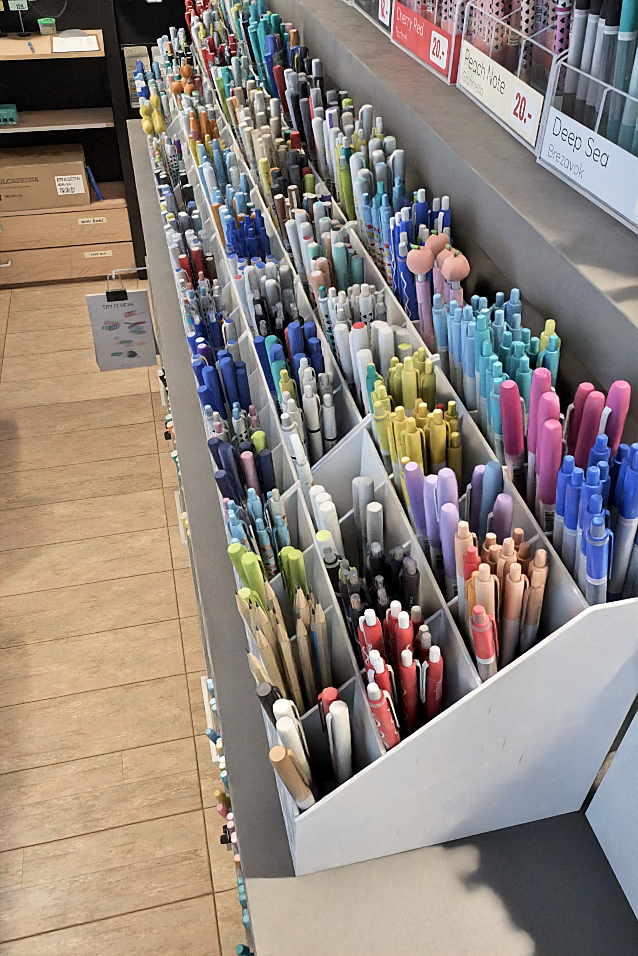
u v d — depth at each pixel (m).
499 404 0.471
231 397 0.743
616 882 0.540
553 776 0.529
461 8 0.743
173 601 2.021
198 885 1.498
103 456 2.455
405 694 0.456
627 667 0.455
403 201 0.657
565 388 0.576
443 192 0.672
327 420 0.630
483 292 0.692
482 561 0.445
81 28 2.905
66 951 1.409
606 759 0.609
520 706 0.456
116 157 3.225
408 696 0.457
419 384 0.544
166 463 2.434
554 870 0.546
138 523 2.233
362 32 0.949
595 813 0.560
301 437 0.621
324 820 0.493
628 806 0.513
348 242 0.719
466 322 0.513
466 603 0.446
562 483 0.415
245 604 0.518
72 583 2.061
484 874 0.543
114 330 1.273
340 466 0.633
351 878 0.539
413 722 0.476
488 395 0.492
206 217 1.110
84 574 2.085
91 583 2.062
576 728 0.491
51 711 1.775
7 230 3.082
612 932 0.516
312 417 0.625
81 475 2.386
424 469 0.519
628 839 0.519
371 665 0.439
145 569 2.102
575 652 0.431
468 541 0.426
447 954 0.505
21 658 1.882
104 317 1.256
